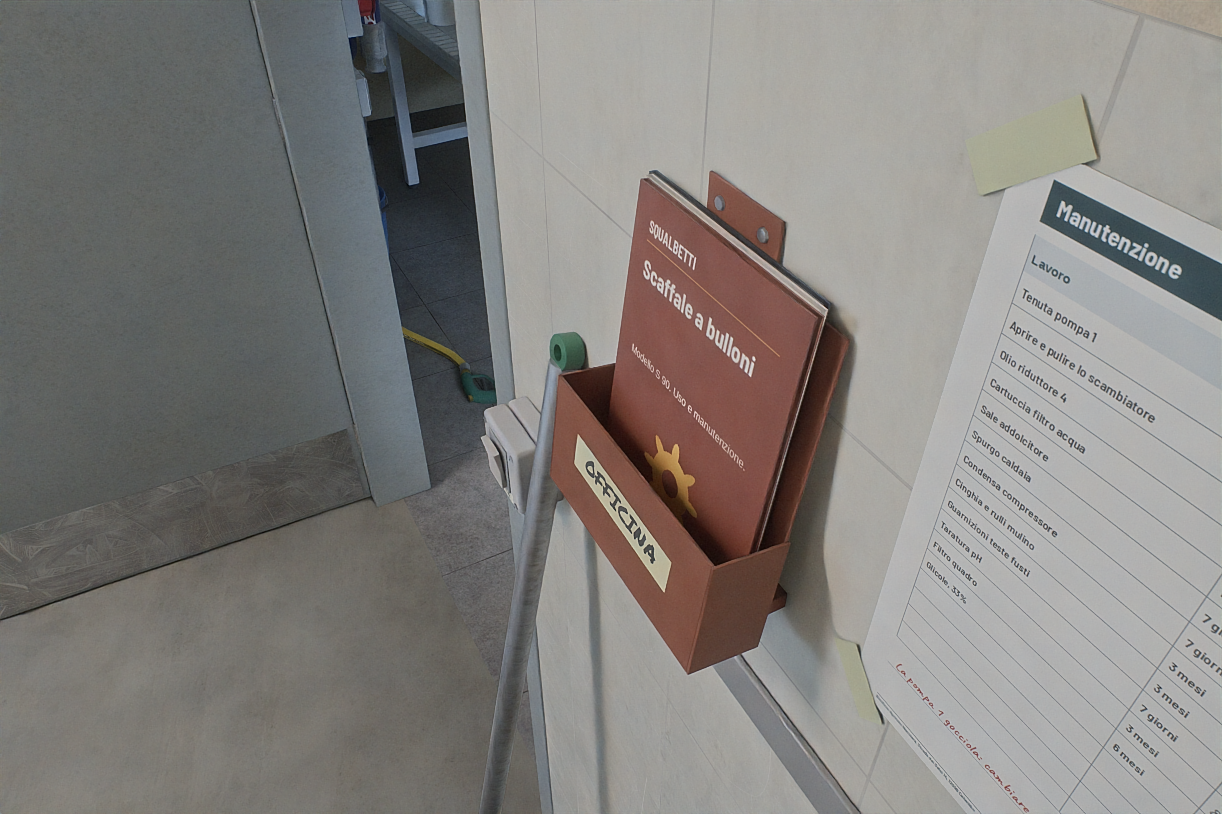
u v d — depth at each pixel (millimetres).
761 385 418
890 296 358
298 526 2391
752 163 414
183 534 2251
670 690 745
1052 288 287
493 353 902
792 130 381
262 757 1891
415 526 2390
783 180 397
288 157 1844
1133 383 271
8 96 1558
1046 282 288
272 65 1684
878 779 484
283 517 2366
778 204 405
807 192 384
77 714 1968
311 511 2398
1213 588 269
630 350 525
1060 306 286
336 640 2114
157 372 1974
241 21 1656
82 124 1634
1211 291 242
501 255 787
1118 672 311
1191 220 241
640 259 493
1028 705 357
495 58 659
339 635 2125
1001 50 278
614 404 558
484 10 649
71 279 1779
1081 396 290
